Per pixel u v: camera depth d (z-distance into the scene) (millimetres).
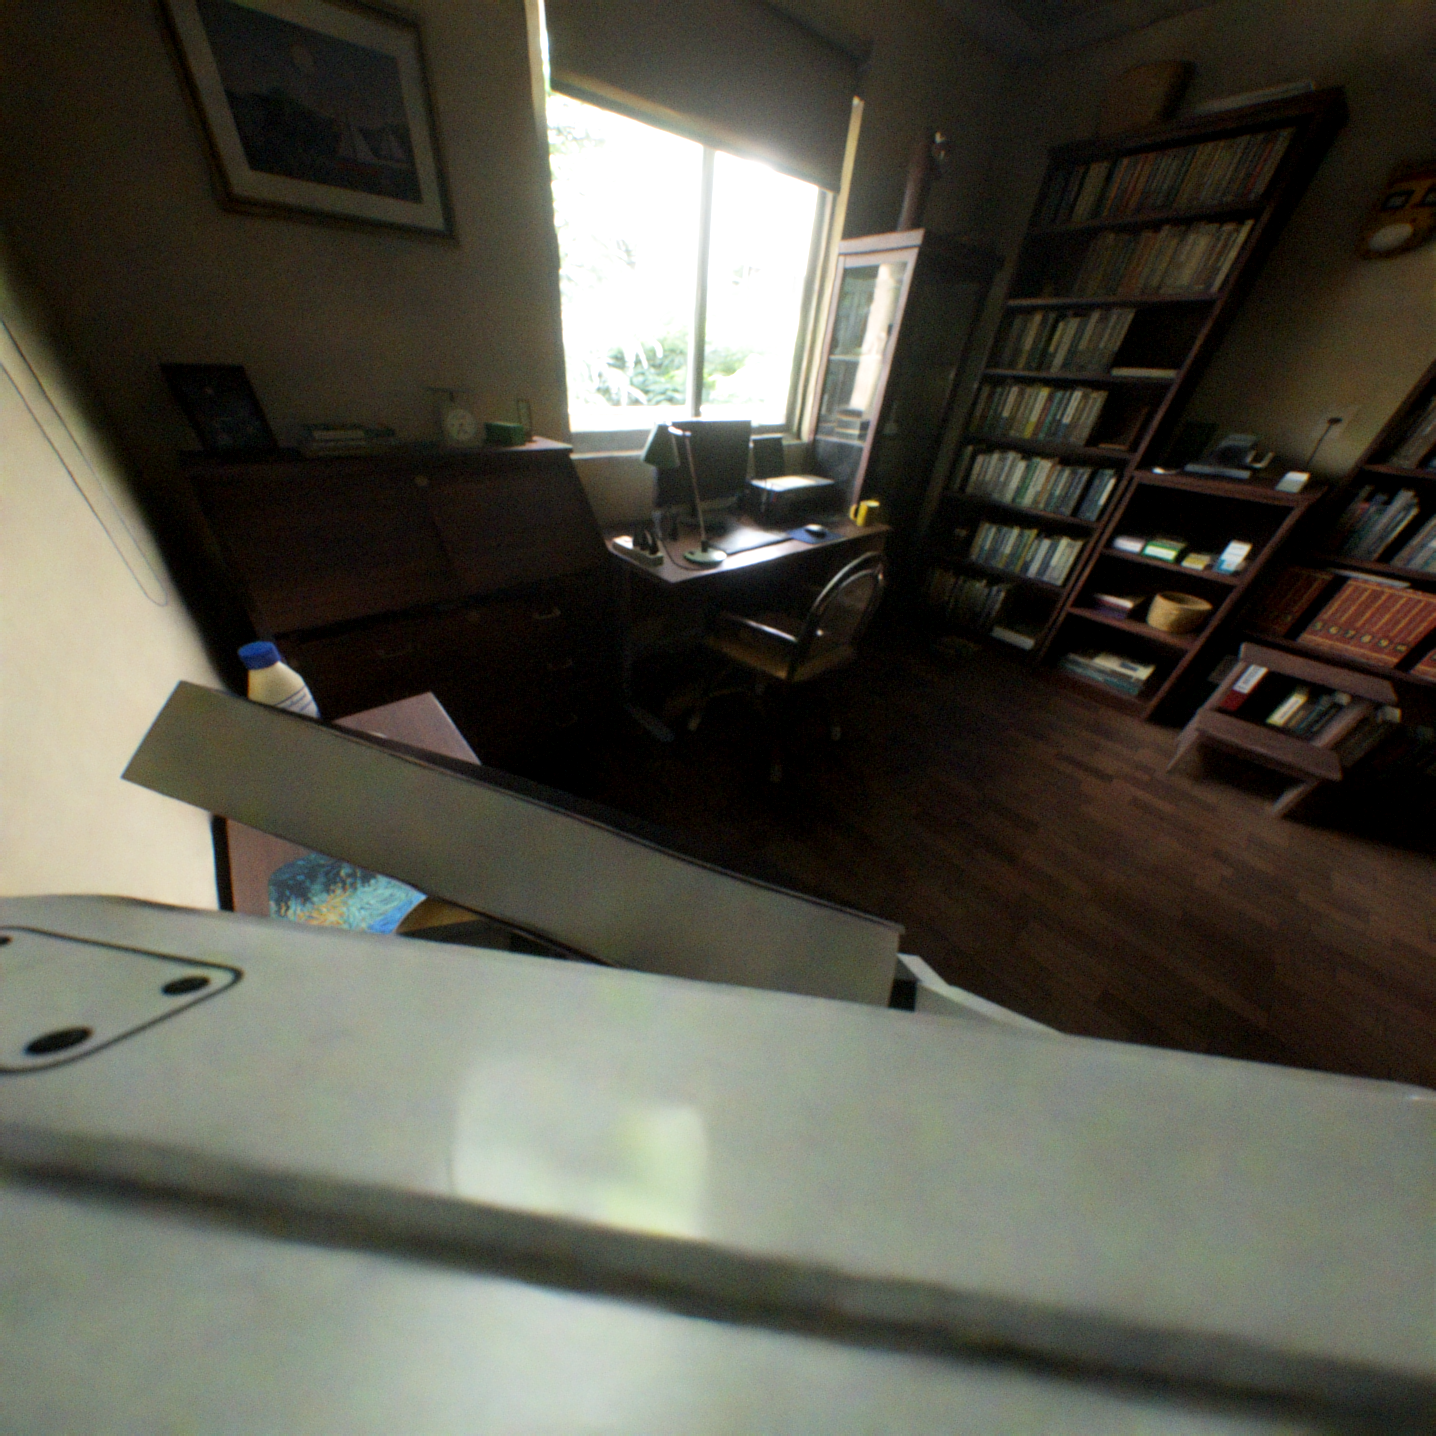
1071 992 1320
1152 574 2482
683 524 2147
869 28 1792
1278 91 1631
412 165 1251
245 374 1186
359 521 1267
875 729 2245
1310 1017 1296
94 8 916
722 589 2491
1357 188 1745
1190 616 2197
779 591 2407
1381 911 1576
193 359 1188
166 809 553
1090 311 2338
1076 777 2039
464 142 1295
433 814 89
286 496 1196
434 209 1313
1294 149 1799
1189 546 2348
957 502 2990
